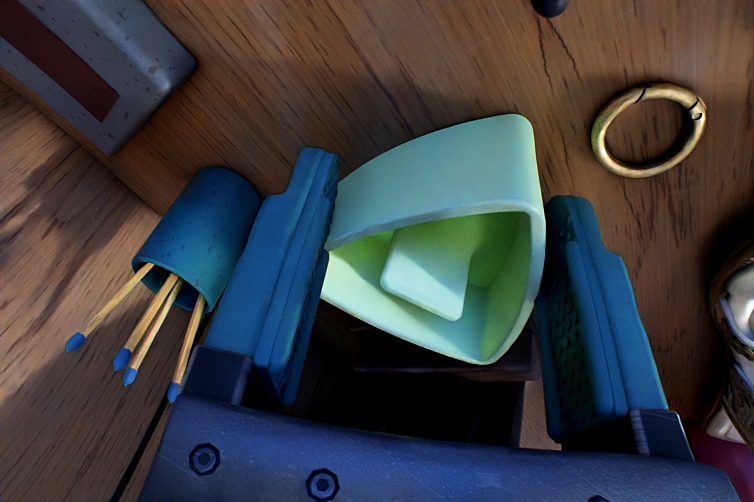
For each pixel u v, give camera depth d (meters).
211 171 0.171
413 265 0.137
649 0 0.080
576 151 0.120
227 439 0.052
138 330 0.125
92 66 0.116
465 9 0.095
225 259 0.162
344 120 0.137
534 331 0.193
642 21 0.084
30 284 0.167
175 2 0.113
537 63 0.101
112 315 0.197
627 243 0.143
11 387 0.154
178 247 0.146
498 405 0.208
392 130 0.135
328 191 0.112
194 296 0.176
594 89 0.101
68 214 0.186
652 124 0.103
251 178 0.177
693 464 0.055
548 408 0.094
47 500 0.157
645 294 0.163
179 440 0.051
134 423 0.195
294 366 0.094
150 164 0.189
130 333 0.204
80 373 0.178
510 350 0.192
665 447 0.064
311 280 0.104
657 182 0.118
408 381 0.237
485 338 0.168
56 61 0.117
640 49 0.089
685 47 0.085
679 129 0.101
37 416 0.160
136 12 0.111
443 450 0.054
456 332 0.168
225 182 0.169
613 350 0.079
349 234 0.116
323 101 0.133
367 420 0.206
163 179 0.196
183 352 0.147
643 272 0.153
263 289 0.079
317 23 0.110
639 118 0.103
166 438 0.051
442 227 0.149
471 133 0.117
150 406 0.205
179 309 0.233
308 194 0.100
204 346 0.069
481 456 0.054
